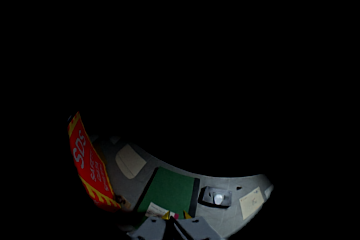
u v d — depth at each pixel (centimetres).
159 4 59.0
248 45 102.4
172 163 110.5
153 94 318.3
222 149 138.4
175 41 242.6
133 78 311.3
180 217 10.9
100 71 115.9
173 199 17.2
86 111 24.5
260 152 93.9
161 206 13.9
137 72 326.8
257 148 111.1
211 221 8.4
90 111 30.3
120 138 40.5
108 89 177.9
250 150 114.8
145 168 29.0
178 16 107.8
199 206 15.4
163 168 29.5
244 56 155.2
